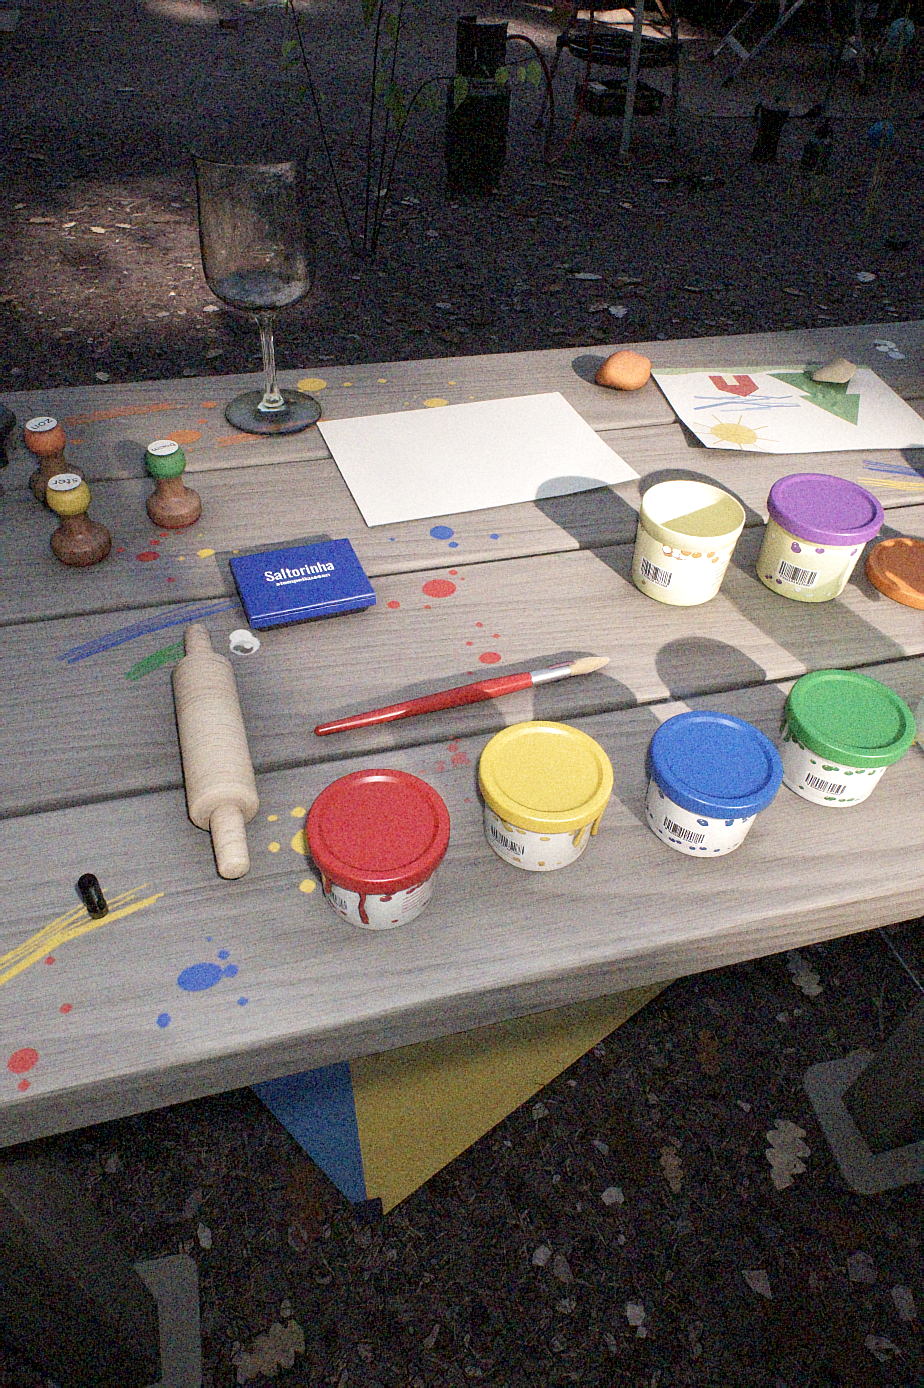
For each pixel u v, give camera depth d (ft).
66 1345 2.448
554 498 2.250
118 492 2.174
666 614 1.957
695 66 17.298
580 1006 3.925
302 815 1.534
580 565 2.064
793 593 1.997
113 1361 2.659
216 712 1.542
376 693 1.747
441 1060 3.730
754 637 1.918
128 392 2.514
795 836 1.557
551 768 1.439
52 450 2.047
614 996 3.967
